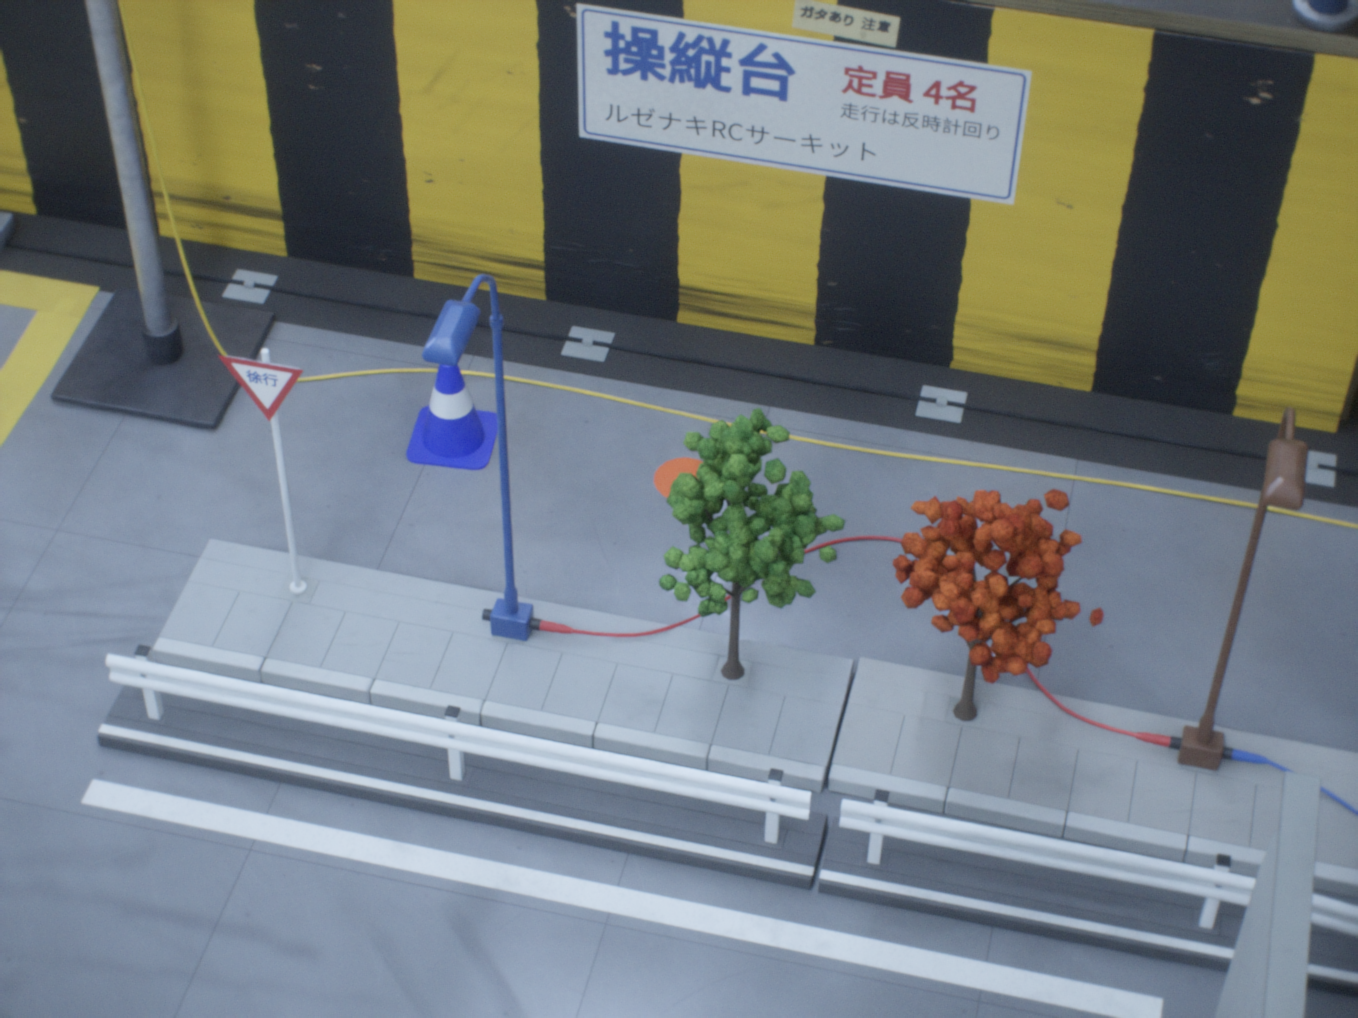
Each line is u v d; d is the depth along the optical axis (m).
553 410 2.405
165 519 2.293
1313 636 2.209
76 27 2.417
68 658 2.170
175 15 2.378
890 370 2.453
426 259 2.522
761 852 2.013
